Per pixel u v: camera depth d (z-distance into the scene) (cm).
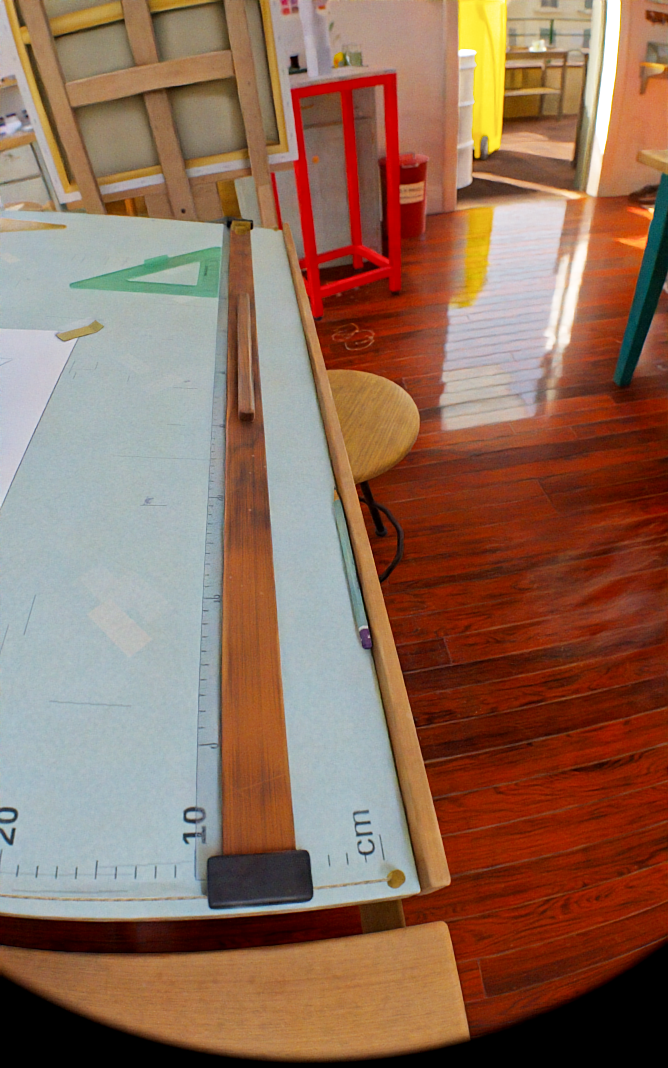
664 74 272.2
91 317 64.6
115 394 53.1
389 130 193.8
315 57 179.7
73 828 24.7
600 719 97.1
